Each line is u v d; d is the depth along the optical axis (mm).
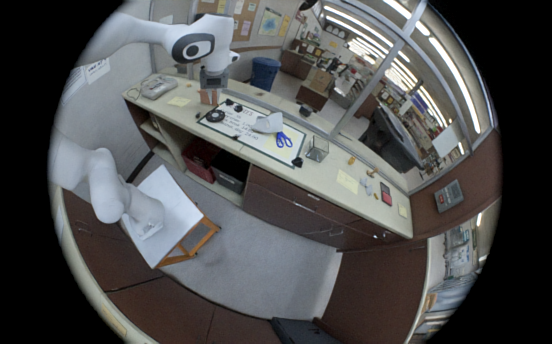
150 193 470
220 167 1152
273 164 522
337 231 808
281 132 613
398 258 568
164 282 555
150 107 492
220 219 1195
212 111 561
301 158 530
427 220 488
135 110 713
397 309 277
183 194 533
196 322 343
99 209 107
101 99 296
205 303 624
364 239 786
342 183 577
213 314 524
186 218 486
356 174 643
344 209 567
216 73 317
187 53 178
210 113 552
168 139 789
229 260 1020
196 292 748
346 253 1148
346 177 606
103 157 154
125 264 355
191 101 588
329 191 532
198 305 545
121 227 717
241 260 1051
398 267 520
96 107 277
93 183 109
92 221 284
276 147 571
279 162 534
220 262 985
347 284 853
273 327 649
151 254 342
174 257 544
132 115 704
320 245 1321
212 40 188
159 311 243
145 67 564
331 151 670
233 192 1256
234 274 961
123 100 538
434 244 1978
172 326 199
